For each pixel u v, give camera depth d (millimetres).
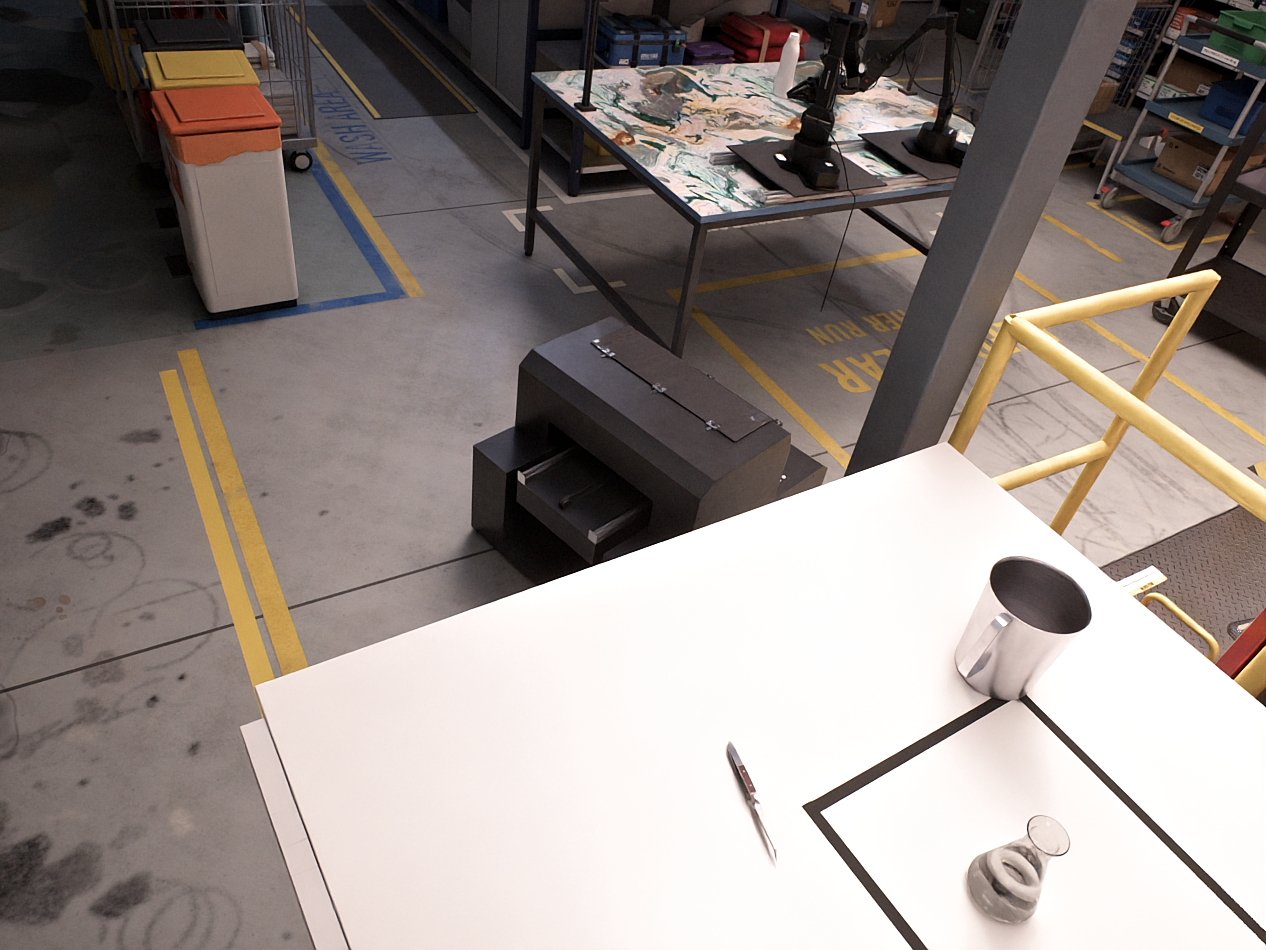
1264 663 1473
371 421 2908
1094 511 3072
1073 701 1338
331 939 962
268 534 2496
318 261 3584
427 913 992
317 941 958
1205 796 1244
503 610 1321
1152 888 1131
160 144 3792
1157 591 2816
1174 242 4938
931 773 1213
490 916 999
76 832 1832
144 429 2738
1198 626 2500
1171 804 1227
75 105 4347
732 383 3343
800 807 1150
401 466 2771
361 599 2374
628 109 3222
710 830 1110
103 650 2154
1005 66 1487
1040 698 1334
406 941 968
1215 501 3210
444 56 5541
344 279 3512
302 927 1759
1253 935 1101
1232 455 3446
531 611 1327
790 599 1414
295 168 4109
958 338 1746
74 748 1963
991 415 3421
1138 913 1103
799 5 6825
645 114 3208
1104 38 1408
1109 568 2866
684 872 1067
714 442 2175
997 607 1238
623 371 2343
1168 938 1084
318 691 1180
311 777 1091
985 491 1683
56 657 2122
